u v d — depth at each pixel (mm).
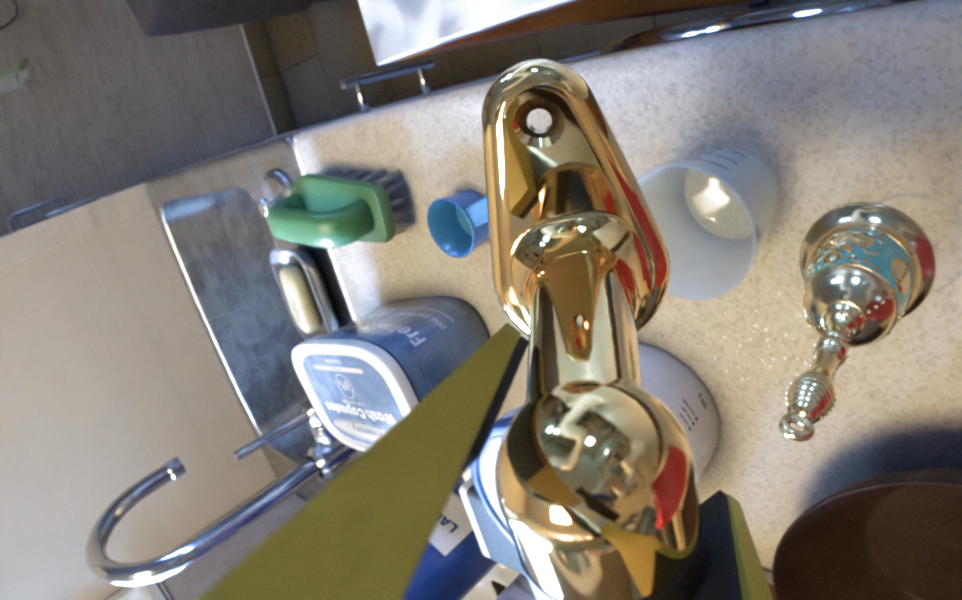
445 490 54
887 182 208
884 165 207
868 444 259
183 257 937
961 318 207
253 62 2015
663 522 65
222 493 1041
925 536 252
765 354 283
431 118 375
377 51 384
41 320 803
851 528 275
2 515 766
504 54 1384
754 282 271
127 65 1704
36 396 802
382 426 411
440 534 459
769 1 927
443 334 405
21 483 786
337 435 480
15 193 1506
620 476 64
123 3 1665
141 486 644
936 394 226
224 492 1044
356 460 51
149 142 1788
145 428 933
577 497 65
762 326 278
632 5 561
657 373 310
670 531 67
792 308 262
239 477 1066
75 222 830
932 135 189
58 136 1579
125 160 1737
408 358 376
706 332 303
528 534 69
